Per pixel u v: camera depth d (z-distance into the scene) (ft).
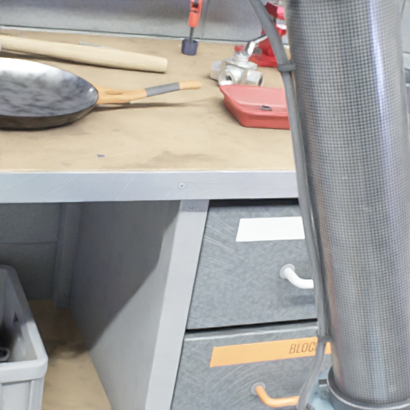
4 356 4.863
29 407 4.112
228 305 3.761
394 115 1.568
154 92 3.718
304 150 1.666
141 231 4.121
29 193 3.028
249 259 3.680
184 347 3.782
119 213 4.440
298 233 3.710
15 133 3.284
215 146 3.527
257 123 3.803
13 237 5.338
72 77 3.812
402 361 1.783
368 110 1.540
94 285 4.919
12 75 3.839
